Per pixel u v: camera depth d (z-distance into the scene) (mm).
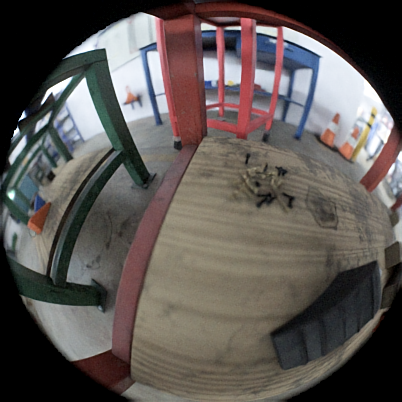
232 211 151
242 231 137
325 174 193
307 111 506
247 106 246
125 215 408
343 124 579
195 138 262
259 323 79
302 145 687
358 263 79
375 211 120
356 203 145
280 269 109
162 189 200
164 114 1183
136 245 148
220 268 116
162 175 512
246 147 232
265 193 165
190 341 71
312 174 190
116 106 205
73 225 177
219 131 740
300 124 633
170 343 68
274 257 117
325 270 95
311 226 132
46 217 162
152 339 68
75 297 124
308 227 132
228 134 710
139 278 124
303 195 161
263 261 116
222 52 273
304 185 173
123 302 102
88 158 308
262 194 158
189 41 58
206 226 142
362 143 455
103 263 302
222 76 430
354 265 81
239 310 90
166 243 132
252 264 116
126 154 334
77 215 190
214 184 176
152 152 635
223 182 178
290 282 99
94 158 290
